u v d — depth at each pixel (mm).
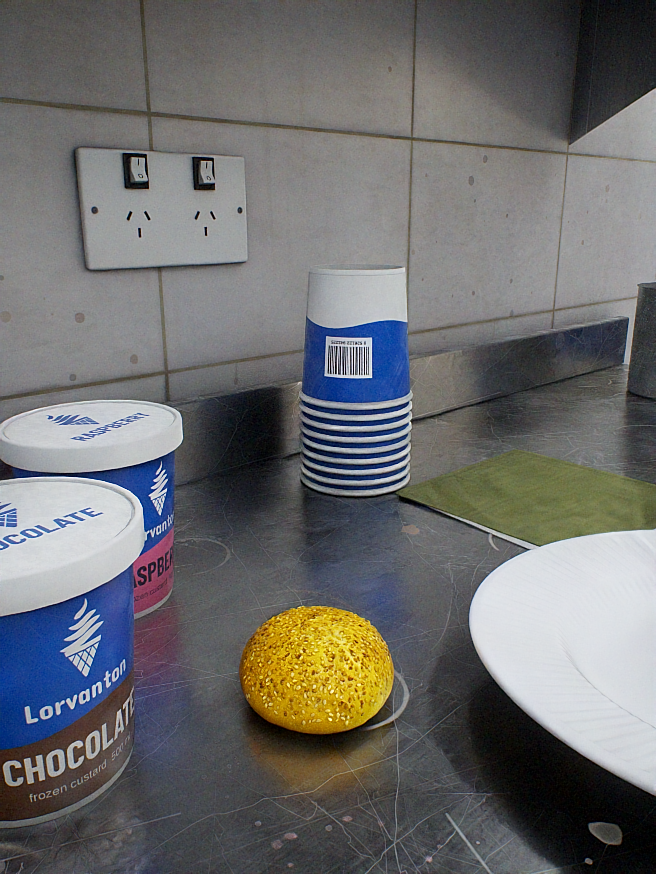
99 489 311
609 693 334
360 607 425
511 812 279
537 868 256
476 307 885
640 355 901
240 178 615
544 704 293
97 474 374
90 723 273
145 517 398
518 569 405
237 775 298
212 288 630
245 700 344
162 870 255
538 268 956
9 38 483
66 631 254
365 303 551
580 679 319
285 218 666
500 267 900
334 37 659
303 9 631
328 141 680
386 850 263
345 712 311
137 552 275
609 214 1048
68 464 365
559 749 312
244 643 389
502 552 493
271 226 657
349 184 708
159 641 391
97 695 273
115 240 553
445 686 354
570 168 956
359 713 314
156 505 403
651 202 1124
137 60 544
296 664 318
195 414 608
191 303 619
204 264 620
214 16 577
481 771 300
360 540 511
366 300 550
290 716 312
